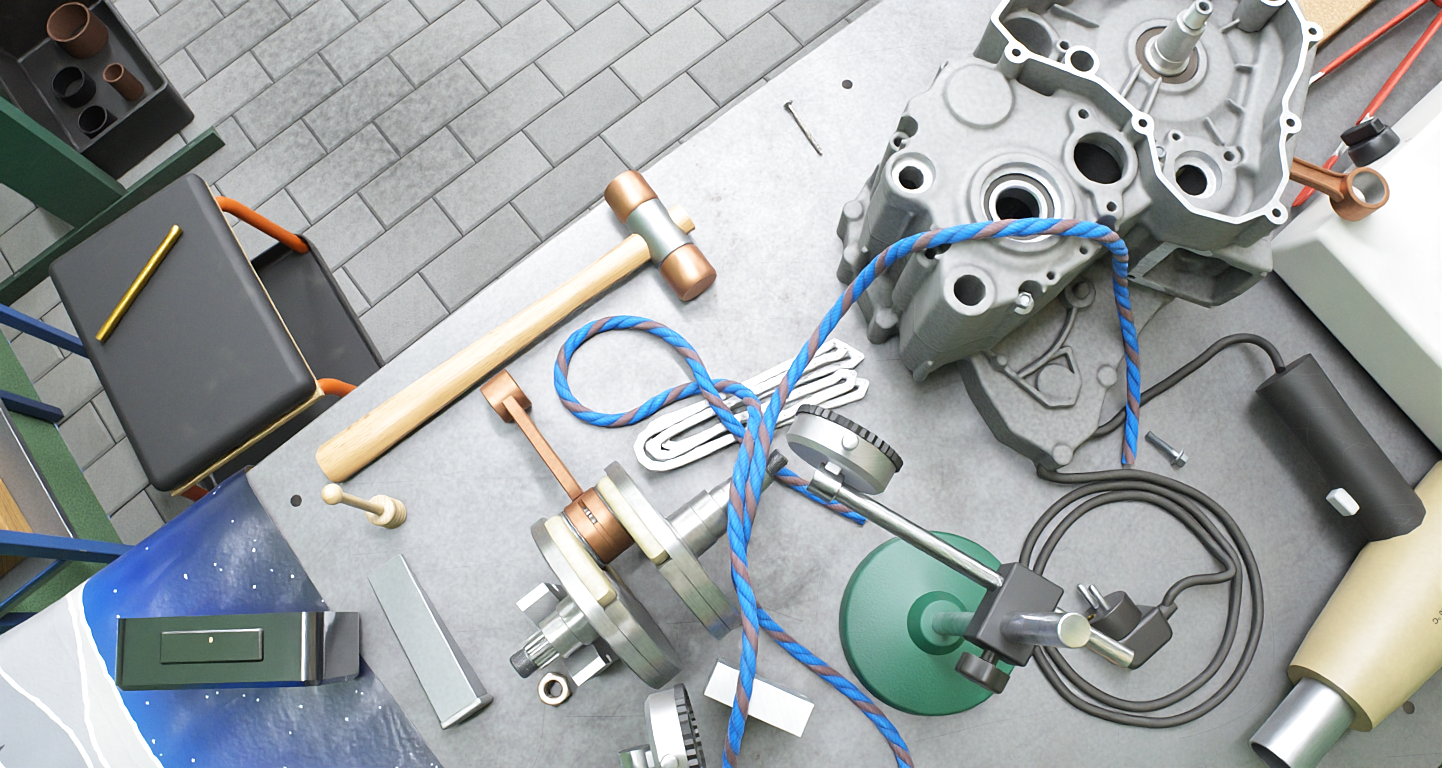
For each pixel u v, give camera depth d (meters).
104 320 1.210
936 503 0.639
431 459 0.652
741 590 0.538
